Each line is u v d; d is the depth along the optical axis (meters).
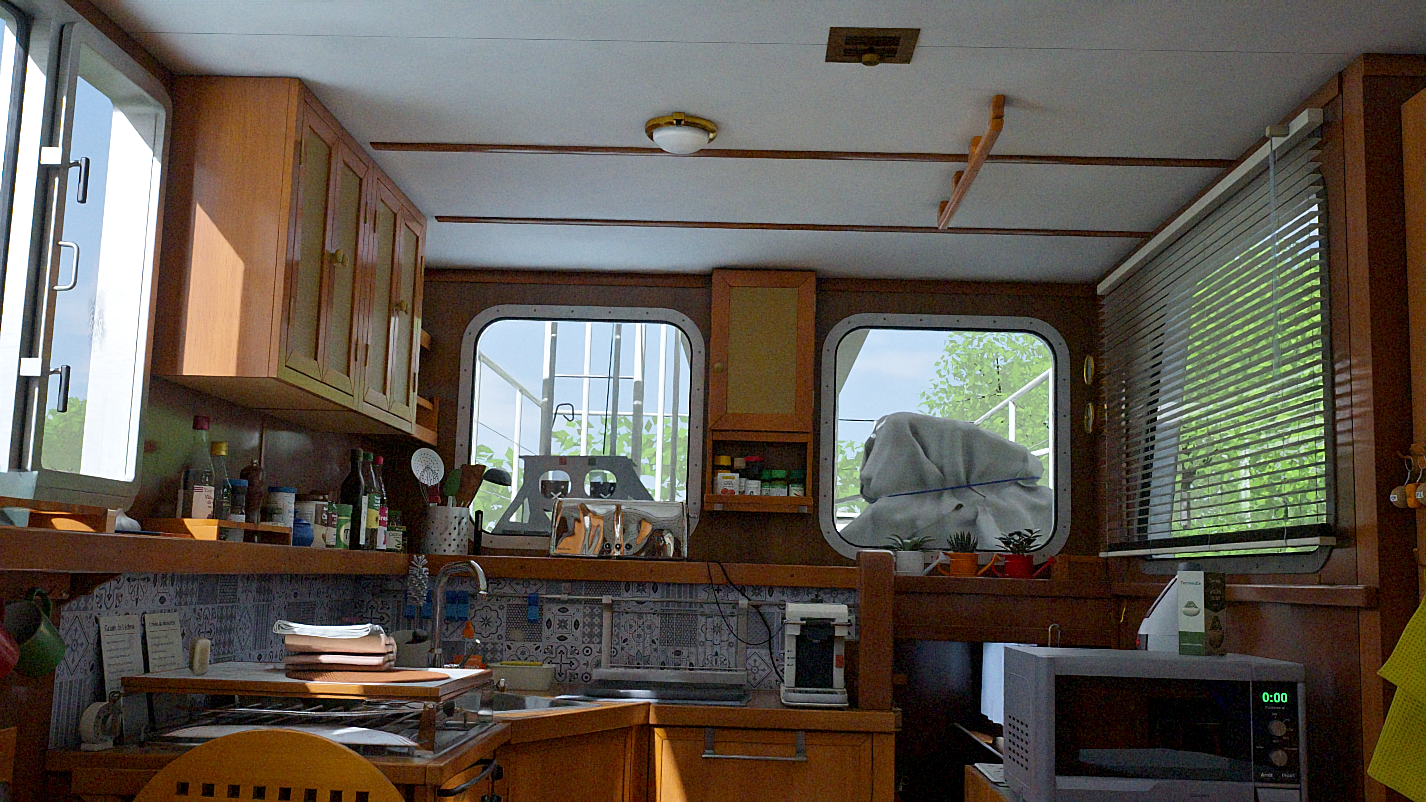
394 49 2.406
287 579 3.259
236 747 2.080
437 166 3.100
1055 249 3.689
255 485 2.809
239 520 2.709
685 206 3.372
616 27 2.279
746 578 3.745
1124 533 3.655
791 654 3.364
